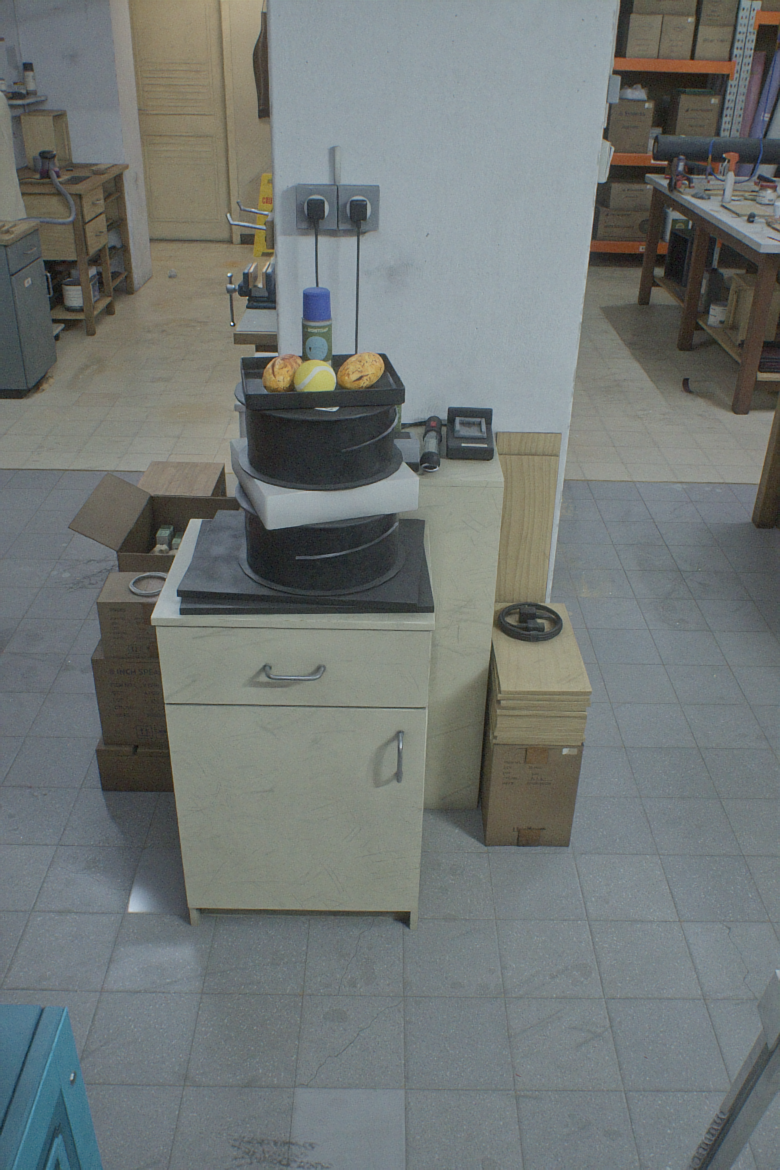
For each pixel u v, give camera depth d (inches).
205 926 83.42
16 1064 13.20
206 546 74.14
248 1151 66.76
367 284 84.49
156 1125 68.18
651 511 156.99
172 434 181.20
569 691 84.05
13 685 112.66
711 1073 72.53
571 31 75.15
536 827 91.29
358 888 80.22
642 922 84.82
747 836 94.15
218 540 75.03
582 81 76.84
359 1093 70.64
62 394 199.02
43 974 78.78
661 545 146.76
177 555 75.29
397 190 80.78
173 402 196.20
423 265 83.72
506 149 79.26
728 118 293.29
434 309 85.54
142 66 311.53
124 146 256.92
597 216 311.94
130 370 213.32
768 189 218.20
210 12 304.36
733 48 285.12
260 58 304.94
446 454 82.84
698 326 233.47
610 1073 72.40
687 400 204.31
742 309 219.40
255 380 67.88
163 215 333.82
